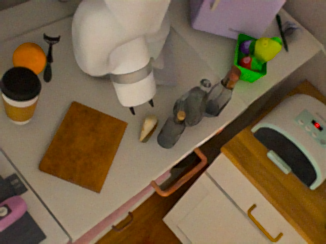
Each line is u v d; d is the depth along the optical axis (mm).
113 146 784
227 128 1575
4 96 683
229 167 1071
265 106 1452
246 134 1071
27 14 900
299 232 984
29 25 886
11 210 634
